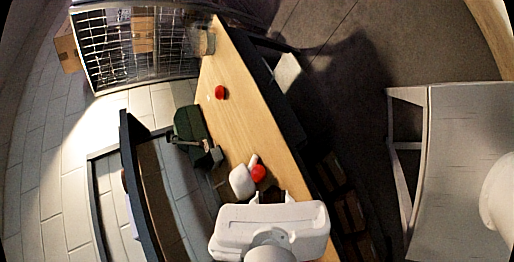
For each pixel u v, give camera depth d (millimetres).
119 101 774
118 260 444
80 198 409
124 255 478
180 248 685
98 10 565
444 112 105
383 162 817
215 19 572
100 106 660
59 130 391
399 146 590
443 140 111
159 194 745
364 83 833
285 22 1199
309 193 393
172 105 1048
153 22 745
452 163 98
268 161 500
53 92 381
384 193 831
